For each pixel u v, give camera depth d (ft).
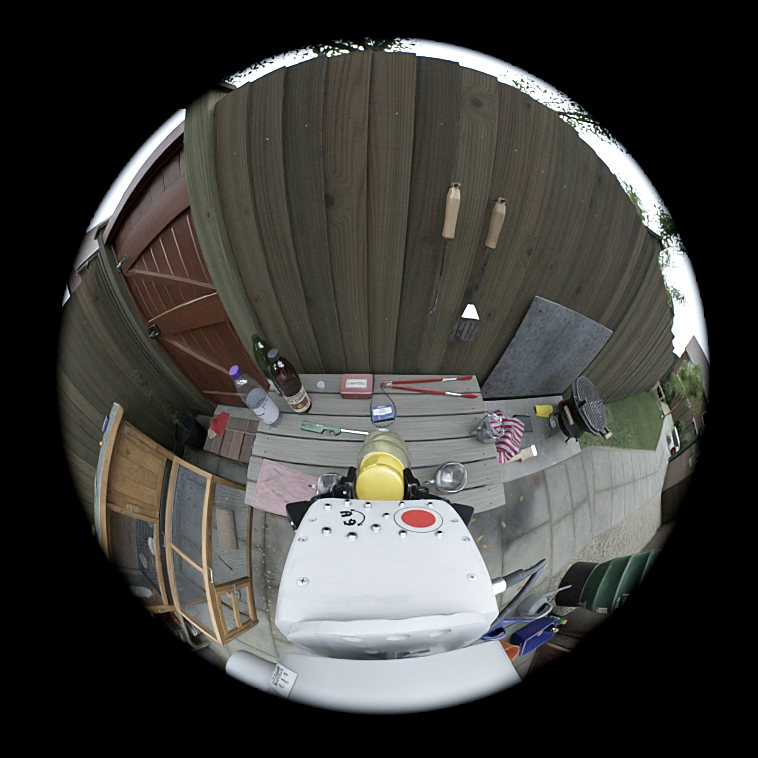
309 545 0.201
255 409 1.619
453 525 0.264
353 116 0.417
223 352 2.458
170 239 0.798
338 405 2.230
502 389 2.914
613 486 2.439
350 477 0.513
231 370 1.317
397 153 0.704
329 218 1.137
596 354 2.081
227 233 1.020
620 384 3.389
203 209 0.661
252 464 1.698
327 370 2.633
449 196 0.854
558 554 1.933
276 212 0.991
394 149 0.678
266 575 2.068
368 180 0.905
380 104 0.333
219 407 4.016
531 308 1.614
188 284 1.335
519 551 2.428
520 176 0.636
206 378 3.026
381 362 2.491
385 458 0.610
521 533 2.731
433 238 1.263
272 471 1.686
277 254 1.305
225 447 3.397
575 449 2.412
